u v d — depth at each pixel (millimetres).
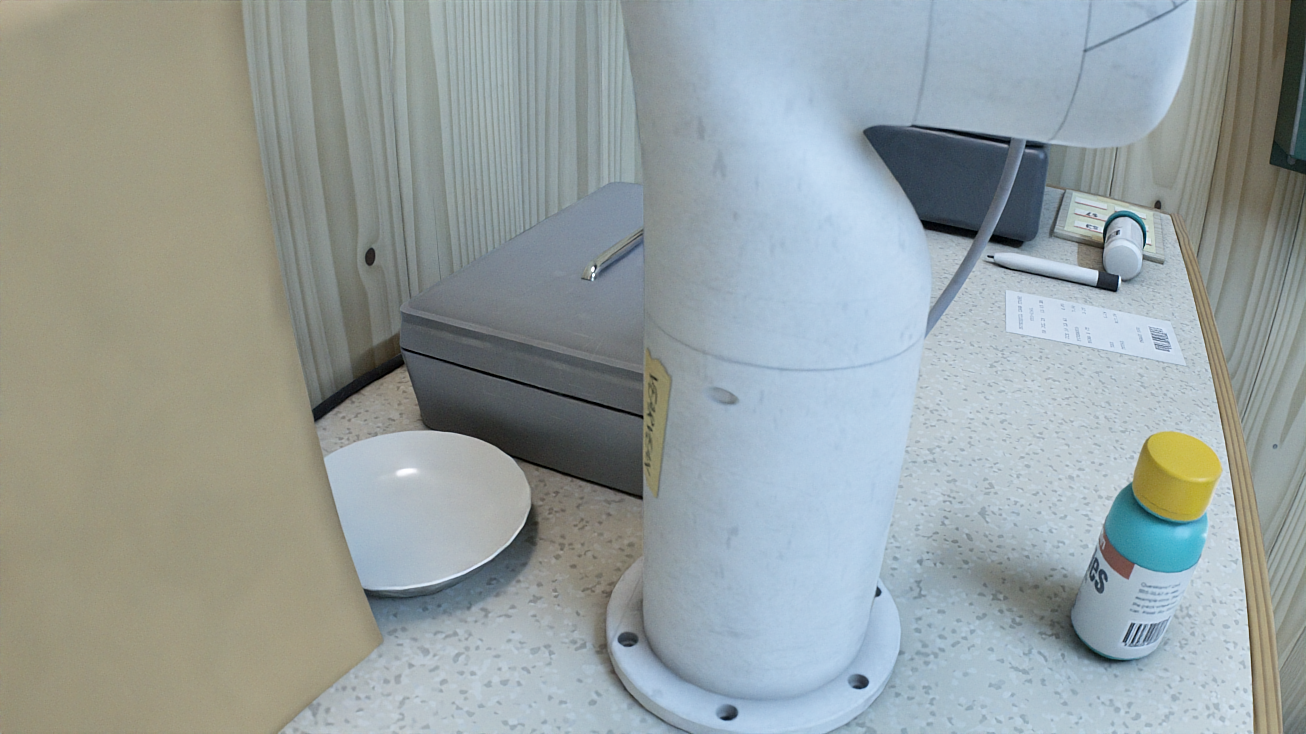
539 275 496
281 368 286
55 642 217
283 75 444
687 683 332
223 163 246
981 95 217
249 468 286
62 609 220
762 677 316
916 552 413
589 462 456
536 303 464
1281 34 788
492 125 633
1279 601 1066
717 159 232
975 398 540
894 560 409
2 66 174
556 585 397
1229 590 368
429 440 466
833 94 226
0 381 193
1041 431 505
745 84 220
